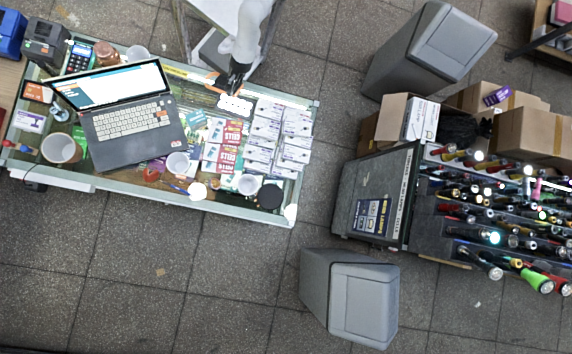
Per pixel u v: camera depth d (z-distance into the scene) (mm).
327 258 1797
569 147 1665
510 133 1673
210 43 1960
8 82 1155
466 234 1108
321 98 2355
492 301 2550
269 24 1788
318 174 2316
